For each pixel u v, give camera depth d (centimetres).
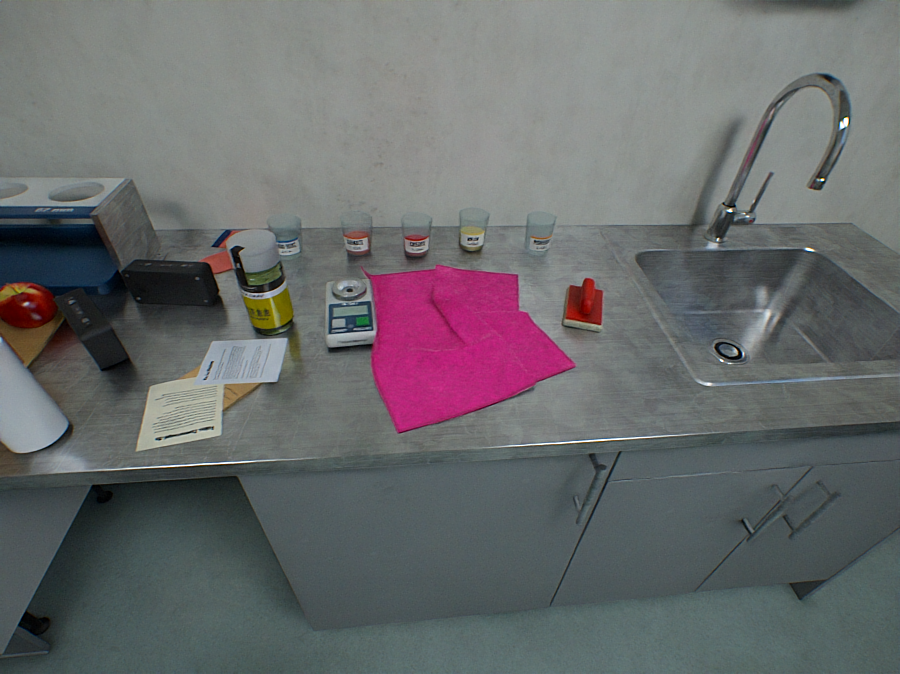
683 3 85.7
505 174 103.5
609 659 126.6
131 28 79.6
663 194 110.7
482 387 72.6
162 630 126.7
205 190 98.7
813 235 114.7
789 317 117.8
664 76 93.6
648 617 134.8
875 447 84.3
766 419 70.8
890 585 144.9
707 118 100.0
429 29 84.2
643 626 133.0
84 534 144.8
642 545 101.6
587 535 95.4
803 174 111.2
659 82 94.2
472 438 65.8
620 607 136.5
